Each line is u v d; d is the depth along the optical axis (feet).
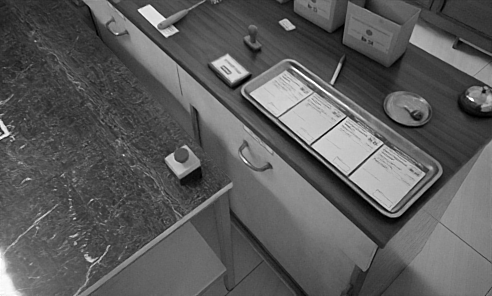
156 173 3.995
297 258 4.917
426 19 8.686
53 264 3.472
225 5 4.807
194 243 5.320
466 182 6.629
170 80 4.910
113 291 4.985
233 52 4.282
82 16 7.369
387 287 5.341
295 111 3.724
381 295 5.585
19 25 5.531
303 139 3.523
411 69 4.049
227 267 5.108
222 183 3.903
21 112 4.549
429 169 3.321
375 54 4.090
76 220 3.712
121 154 4.150
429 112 3.680
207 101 4.353
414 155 3.399
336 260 4.157
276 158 3.755
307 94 3.852
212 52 4.291
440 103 3.763
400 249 4.205
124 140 4.261
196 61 4.210
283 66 4.095
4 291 3.356
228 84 3.968
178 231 5.429
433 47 8.656
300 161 3.403
